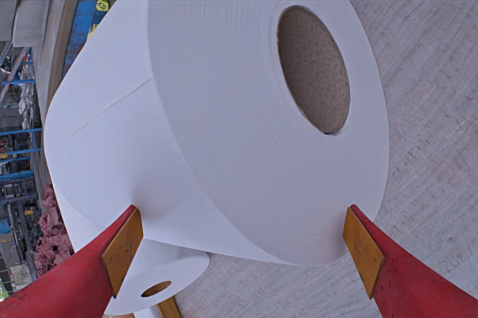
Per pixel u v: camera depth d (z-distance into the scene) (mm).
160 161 88
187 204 94
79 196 184
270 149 103
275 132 106
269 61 108
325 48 156
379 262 87
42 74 462
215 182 85
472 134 149
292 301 271
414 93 176
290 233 105
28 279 7579
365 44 183
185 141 80
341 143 137
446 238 166
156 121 81
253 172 96
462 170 156
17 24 396
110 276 91
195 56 86
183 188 88
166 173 89
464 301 57
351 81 156
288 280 273
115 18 98
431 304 60
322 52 158
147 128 85
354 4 196
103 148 114
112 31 97
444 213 167
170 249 289
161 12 79
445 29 151
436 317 56
